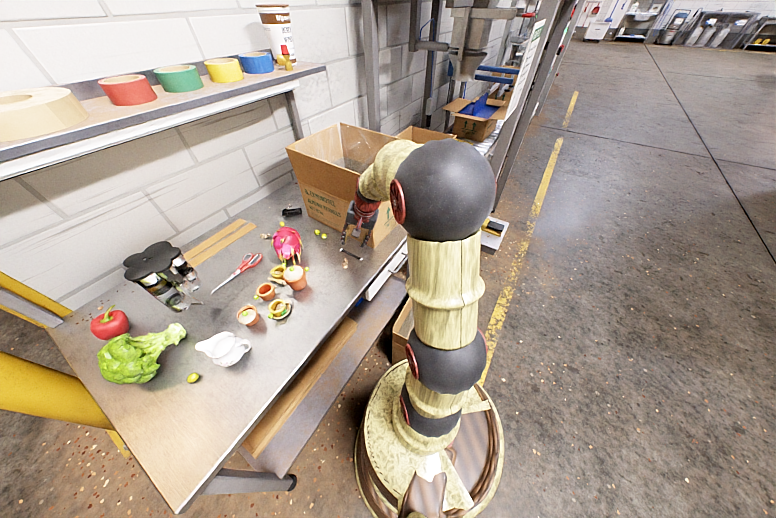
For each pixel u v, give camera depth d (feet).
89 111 2.007
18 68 1.941
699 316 5.586
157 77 2.311
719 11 29.939
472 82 11.066
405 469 1.912
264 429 3.372
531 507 3.520
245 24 3.088
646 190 9.100
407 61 6.290
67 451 3.938
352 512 3.483
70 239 2.524
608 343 5.156
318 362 3.978
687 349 5.072
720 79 20.474
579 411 4.323
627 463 3.848
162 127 2.157
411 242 0.889
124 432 1.954
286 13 2.861
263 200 4.106
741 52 29.422
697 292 6.030
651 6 32.805
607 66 23.902
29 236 2.301
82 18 2.100
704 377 4.705
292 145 3.112
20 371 2.704
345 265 3.072
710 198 8.756
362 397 4.466
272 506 3.523
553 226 7.706
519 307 5.737
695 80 20.234
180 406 2.076
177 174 3.088
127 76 2.175
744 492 3.628
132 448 1.886
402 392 1.668
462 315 0.939
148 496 3.590
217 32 2.887
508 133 4.080
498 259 6.759
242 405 2.082
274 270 2.939
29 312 2.368
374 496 3.148
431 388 1.079
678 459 3.882
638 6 33.433
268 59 2.894
